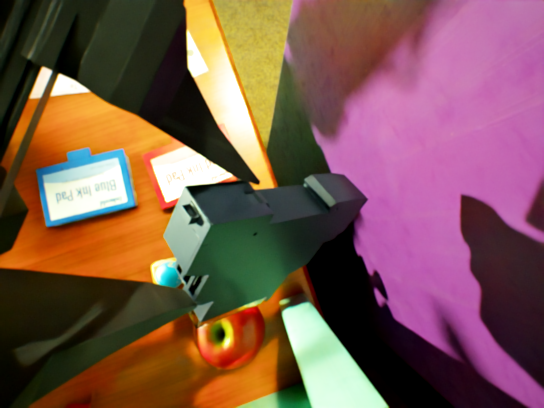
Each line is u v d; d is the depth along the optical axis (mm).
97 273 402
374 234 338
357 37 236
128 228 408
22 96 78
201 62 428
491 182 157
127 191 394
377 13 201
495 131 144
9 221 75
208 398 394
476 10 133
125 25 67
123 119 419
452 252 209
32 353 95
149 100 72
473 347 223
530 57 118
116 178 395
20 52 75
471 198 175
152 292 138
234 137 422
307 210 150
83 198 392
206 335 343
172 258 393
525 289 158
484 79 141
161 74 72
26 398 91
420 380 472
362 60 240
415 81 188
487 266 180
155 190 396
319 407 166
